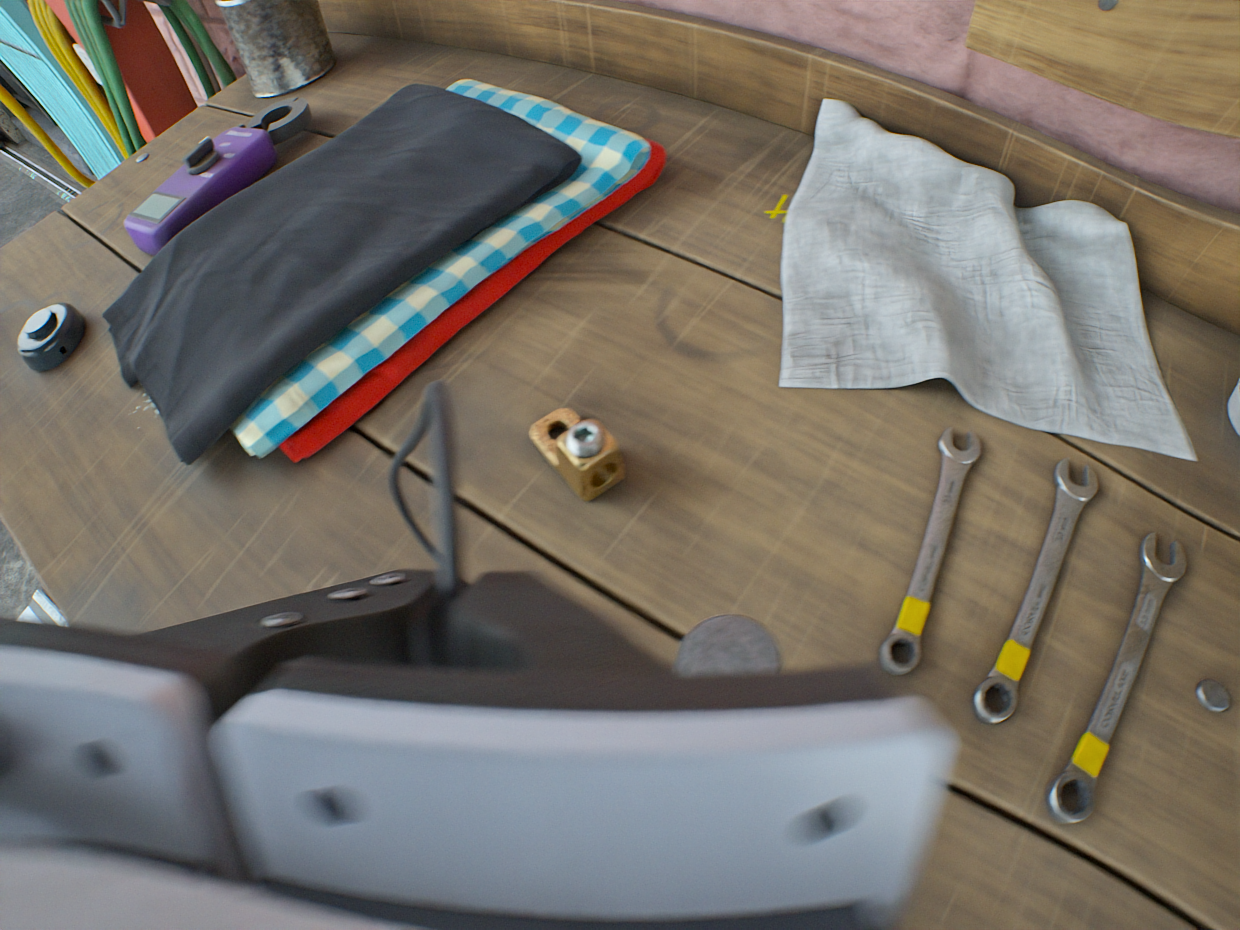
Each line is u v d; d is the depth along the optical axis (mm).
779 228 429
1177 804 225
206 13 876
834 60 428
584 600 304
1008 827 231
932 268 399
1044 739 249
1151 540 288
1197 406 336
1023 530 305
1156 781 231
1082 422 333
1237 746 235
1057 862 219
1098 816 227
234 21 533
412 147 457
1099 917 207
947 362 339
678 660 213
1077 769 234
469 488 338
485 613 88
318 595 93
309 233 415
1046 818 230
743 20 470
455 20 589
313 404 348
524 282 414
